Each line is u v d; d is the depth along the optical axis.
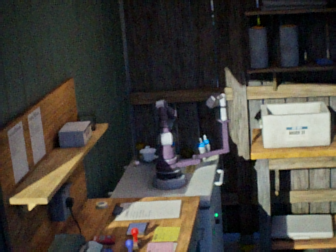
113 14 4.271
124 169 4.071
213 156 4.084
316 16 4.340
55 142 2.928
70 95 3.179
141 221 3.060
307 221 4.402
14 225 2.411
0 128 2.378
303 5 4.052
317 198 4.643
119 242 2.858
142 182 3.744
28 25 2.726
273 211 4.758
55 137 2.931
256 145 4.157
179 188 3.604
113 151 4.130
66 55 3.240
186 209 3.154
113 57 4.229
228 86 4.557
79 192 3.259
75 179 3.203
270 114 4.291
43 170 2.624
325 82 4.452
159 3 4.466
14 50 2.564
